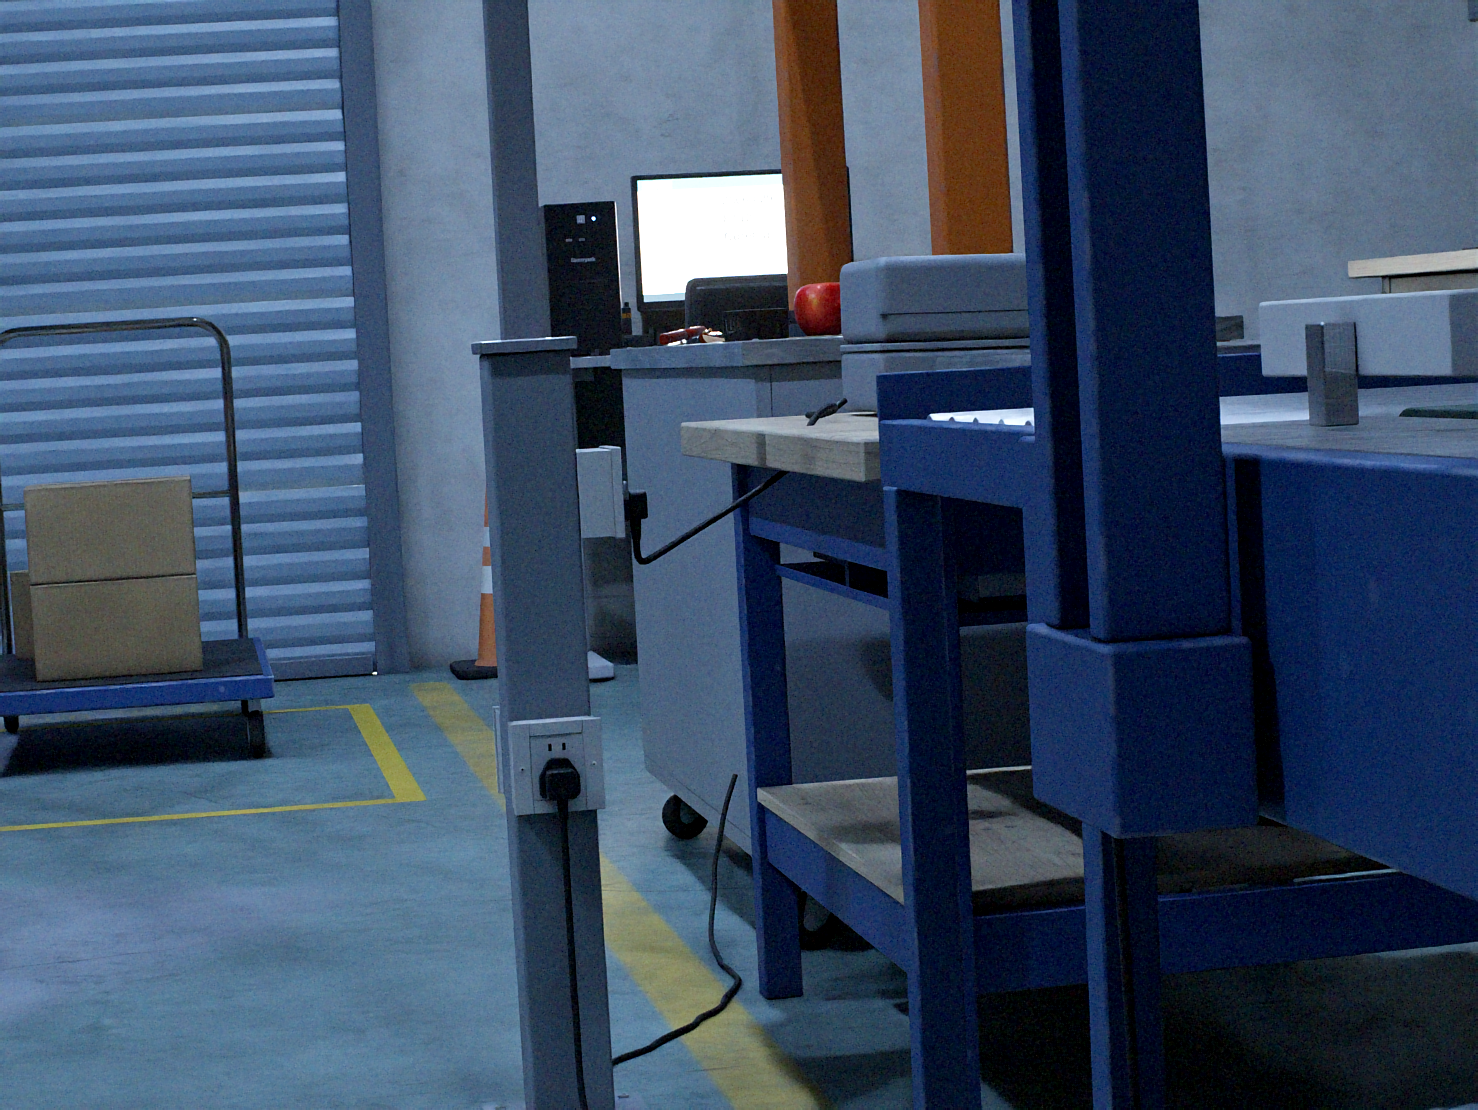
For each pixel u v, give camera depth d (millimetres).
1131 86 1593
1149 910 2017
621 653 7725
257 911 4285
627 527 7717
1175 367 1605
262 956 3950
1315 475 1525
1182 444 1608
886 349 3298
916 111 7792
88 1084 3261
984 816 3207
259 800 5407
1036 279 1689
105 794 5584
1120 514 1604
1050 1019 3344
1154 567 1609
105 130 7372
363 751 6028
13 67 7342
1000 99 3782
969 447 2293
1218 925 2779
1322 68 7980
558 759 2892
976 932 2738
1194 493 1611
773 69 7722
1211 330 1608
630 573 7724
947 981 2556
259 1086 3221
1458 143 8058
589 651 7401
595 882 2956
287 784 5600
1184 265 1603
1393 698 1442
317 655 7504
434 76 7572
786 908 3528
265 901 4364
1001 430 2202
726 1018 3445
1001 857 2949
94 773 5893
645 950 3866
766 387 3693
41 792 5653
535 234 2933
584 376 7054
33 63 7352
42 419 7369
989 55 3777
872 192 7783
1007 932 2743
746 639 3506
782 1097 3064
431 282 7598
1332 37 7980
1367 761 1479
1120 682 1588
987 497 2251
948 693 2544
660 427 4424
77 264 7377
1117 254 1597
